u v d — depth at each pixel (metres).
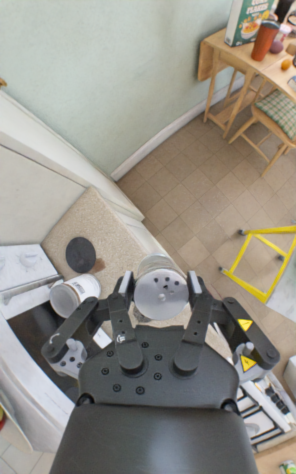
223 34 0.410
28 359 0.186
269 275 1.084
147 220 1.282
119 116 0.738
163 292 0.132
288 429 0.280
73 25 0.239
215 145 1.137
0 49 0.193
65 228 0.410
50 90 0.394
